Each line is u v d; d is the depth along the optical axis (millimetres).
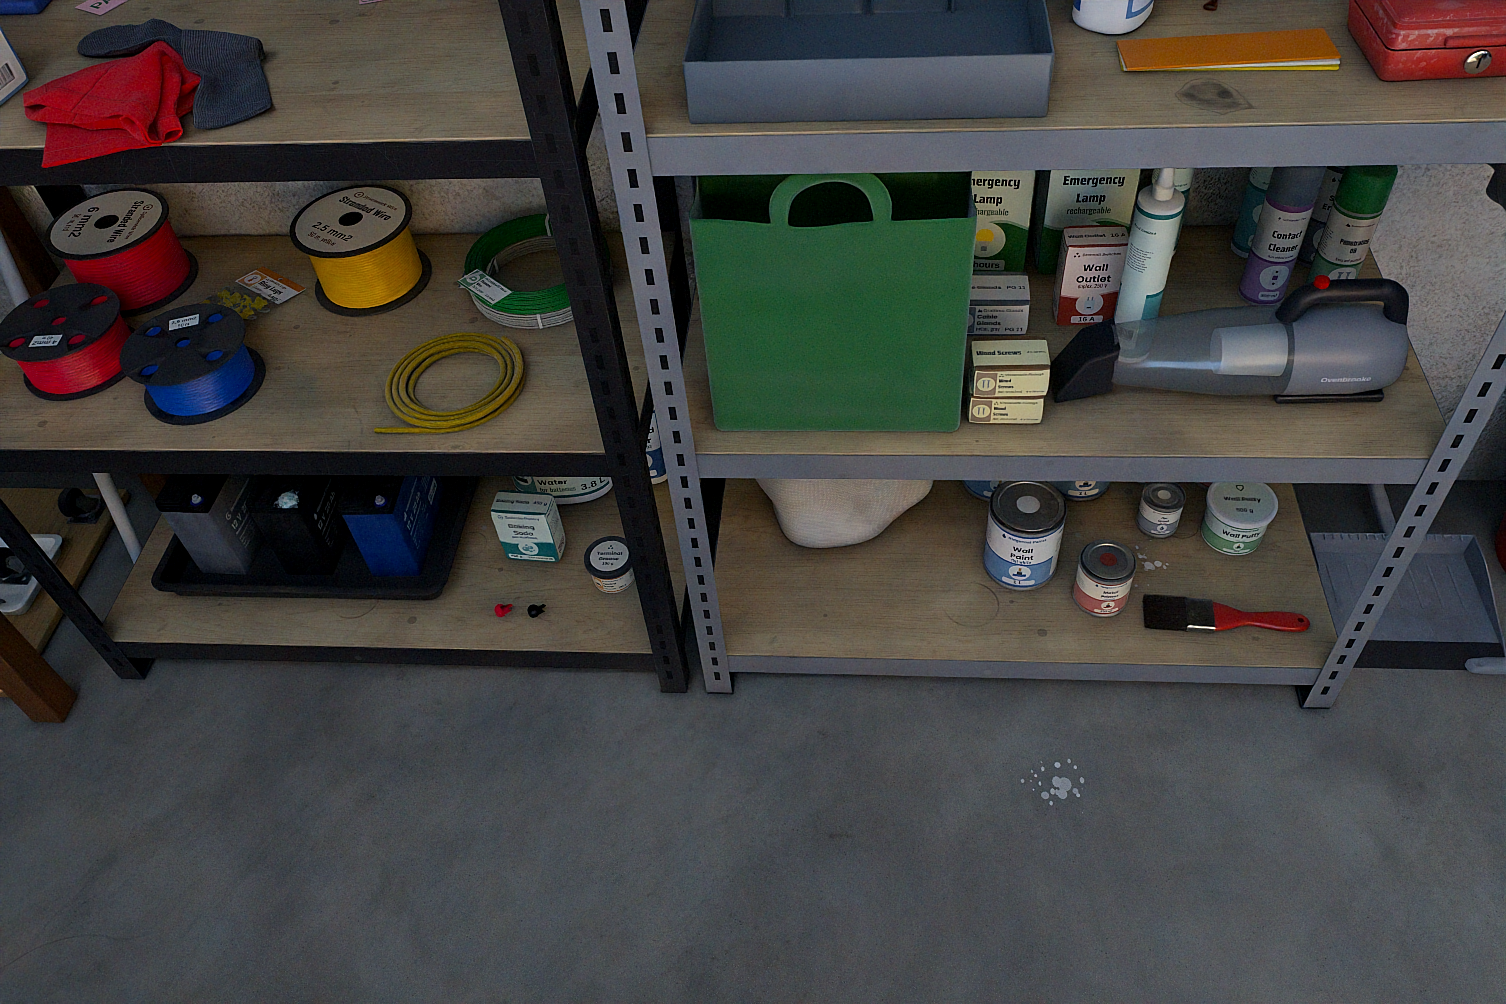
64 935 1584
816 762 1685
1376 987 1437
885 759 1681
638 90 1040
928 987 1470
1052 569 1731
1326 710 1689
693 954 1515
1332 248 1431
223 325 1486
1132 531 1797
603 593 1782
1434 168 1533
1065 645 1670
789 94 1054
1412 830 1564
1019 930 1510
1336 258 1436
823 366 1309
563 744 1729
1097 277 1434
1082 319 1483
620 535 1855
